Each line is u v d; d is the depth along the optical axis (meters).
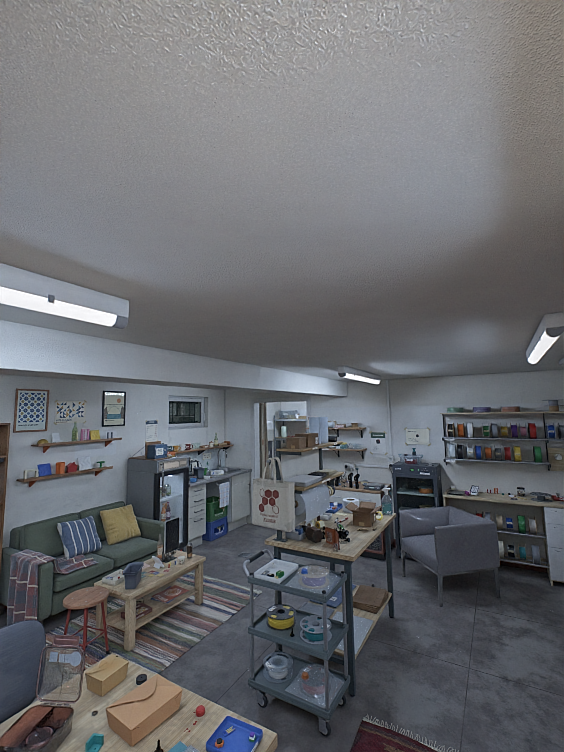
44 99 0.520
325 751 2.040
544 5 0.409
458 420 4.811
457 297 1.471
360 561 4.605
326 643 2.147
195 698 1.452
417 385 5.107
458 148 0.631
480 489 4.617
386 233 0.929
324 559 2.609
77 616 3.449
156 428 5.377
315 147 0.623
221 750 1.223
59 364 1.921
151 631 3.183
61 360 1.931
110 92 0.510
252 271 1.166
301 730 2.176
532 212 0.841
